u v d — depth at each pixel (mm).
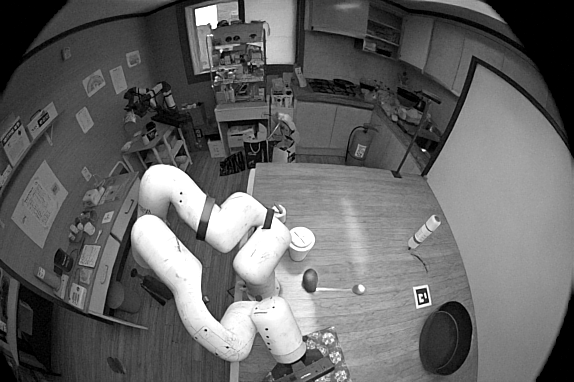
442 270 694
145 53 1284
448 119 1218
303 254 676
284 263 748
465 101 529
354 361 523
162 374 1008
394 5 738
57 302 598
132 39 948
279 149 1708
